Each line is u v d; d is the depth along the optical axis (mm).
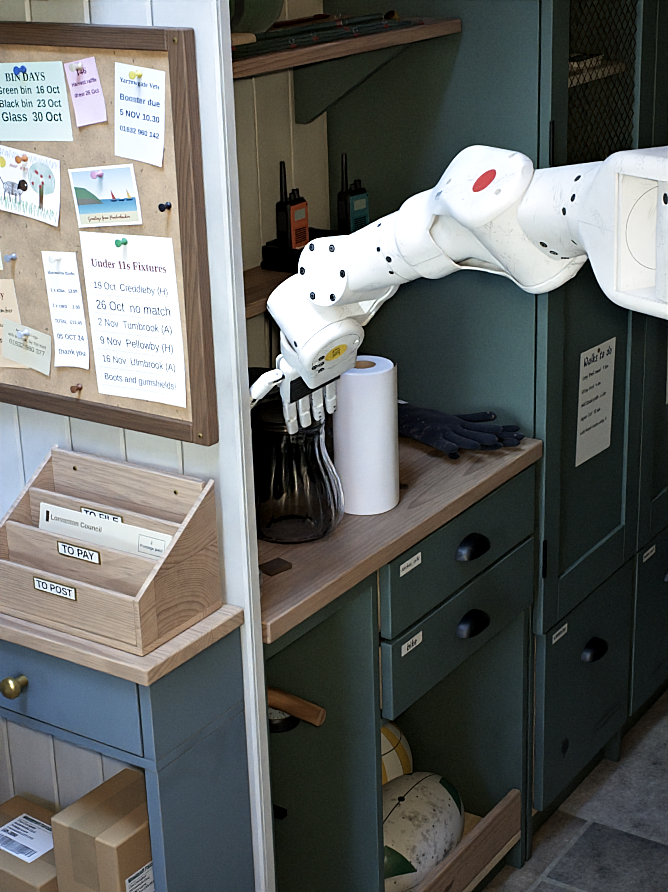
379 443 2348
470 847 2757
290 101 2622
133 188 1881
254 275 2532
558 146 2531
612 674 3137
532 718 2889
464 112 2570
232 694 2038
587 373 2797
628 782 3230
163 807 1952
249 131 2541
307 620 2177
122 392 1997
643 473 3087
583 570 2916
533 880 2931
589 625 2991
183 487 1964
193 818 2011
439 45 2558
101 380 2011
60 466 2079
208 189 1838
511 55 2492
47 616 1968
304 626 2173
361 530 2332
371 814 2451
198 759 1998
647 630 3263
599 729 3128
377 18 2421
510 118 2527
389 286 1752
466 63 2541
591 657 2977
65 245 1975
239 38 2137
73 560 1979
